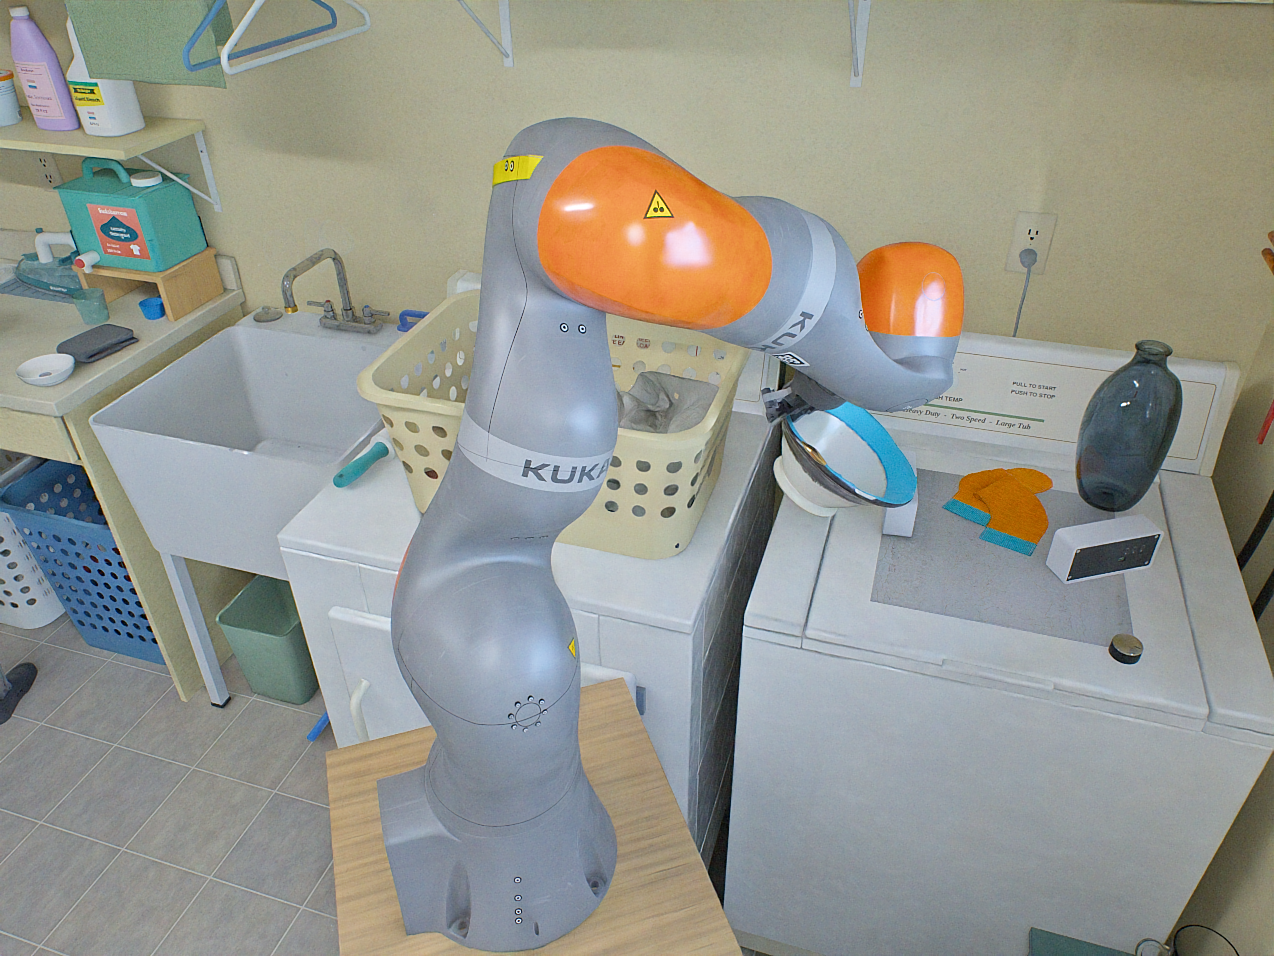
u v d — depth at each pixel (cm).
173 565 212.6
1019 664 125.1
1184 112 153.8
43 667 252.3
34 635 262.4
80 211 209.9
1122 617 132.0
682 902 107.9
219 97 207.2
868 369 90.8
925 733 135.9
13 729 235.0
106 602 241.3
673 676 139.5
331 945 188.7
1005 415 167.5
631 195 65.7
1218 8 145.0
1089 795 132.8
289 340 223.3
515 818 95.6
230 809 215.2
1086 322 177.0
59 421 193.7
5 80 205.2
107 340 204.2
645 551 141.9
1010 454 166.6
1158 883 138.1
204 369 218.8
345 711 171.2
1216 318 169.6
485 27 171.3
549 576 93.2
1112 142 159.3
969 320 183.5
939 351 95.1
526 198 70.6
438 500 85.6
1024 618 132.0
